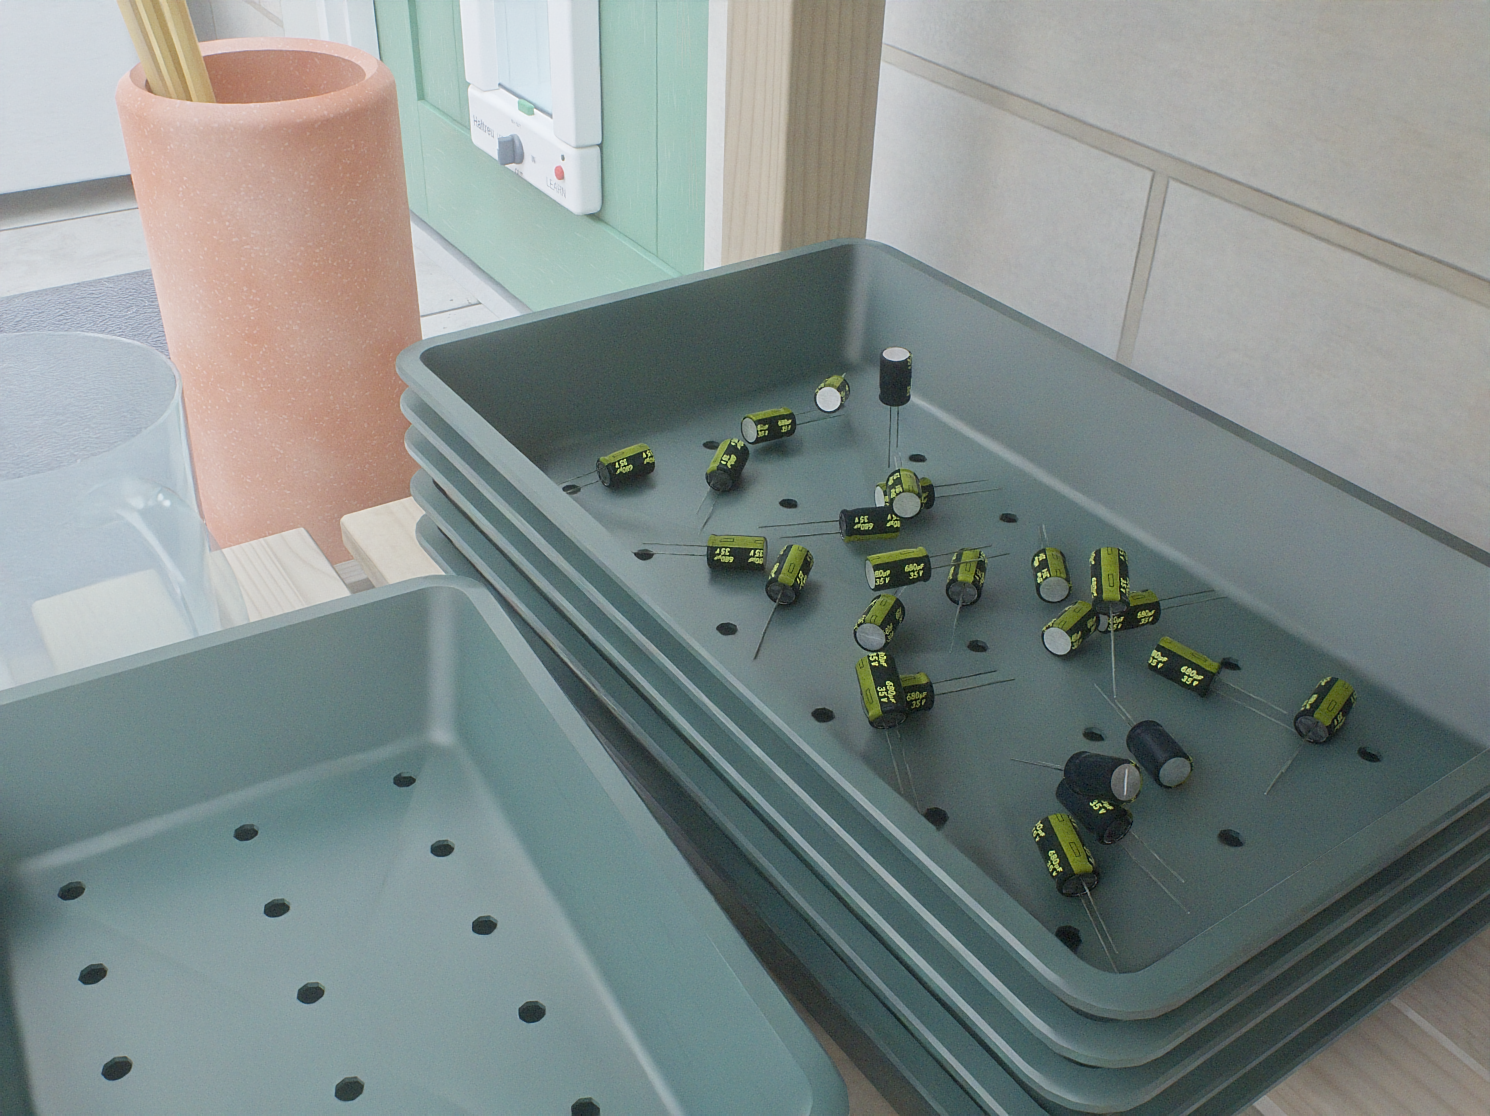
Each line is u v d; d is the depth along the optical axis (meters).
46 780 0.420
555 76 1.240
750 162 0.698
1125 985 0.309
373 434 0.738
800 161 0.679
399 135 0.700
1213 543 0.528
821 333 0.661
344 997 0.391
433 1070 0.373
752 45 0.668
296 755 0.457
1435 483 0.550
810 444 0.607
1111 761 0.397
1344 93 0.535
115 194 1.785
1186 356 0.637
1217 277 0.610
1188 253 0.619
